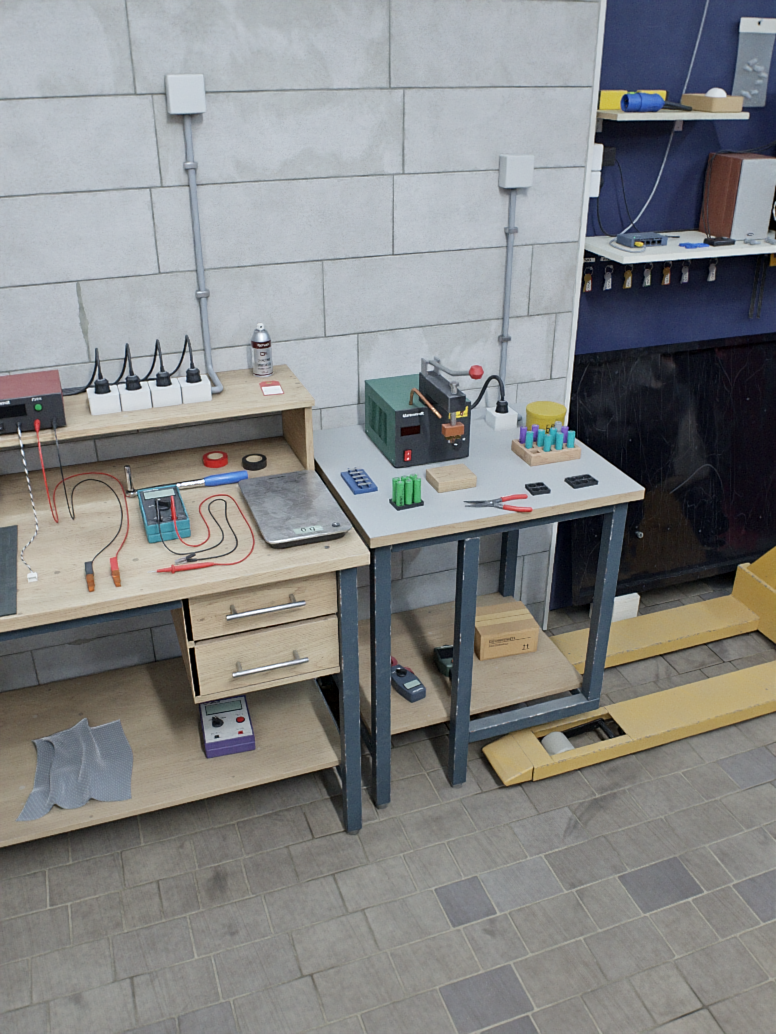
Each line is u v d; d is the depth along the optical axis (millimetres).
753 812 2367
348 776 2200
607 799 2415
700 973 1949
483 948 2013
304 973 1957
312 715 2394
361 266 2310
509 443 2393
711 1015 1863
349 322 2367
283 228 2199
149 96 1967
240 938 2035
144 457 2314
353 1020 1859
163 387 2076
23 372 2138
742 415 3052
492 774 2500
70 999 1894
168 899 2128
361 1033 1834
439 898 2135
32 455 2236
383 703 2212
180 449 2363
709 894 2137
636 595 3033
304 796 2428
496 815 2367
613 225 2618
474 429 2478
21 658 2476
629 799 2414
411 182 2256
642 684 2849
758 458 3123
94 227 2049
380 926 2065
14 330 2089
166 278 2156
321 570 1865
